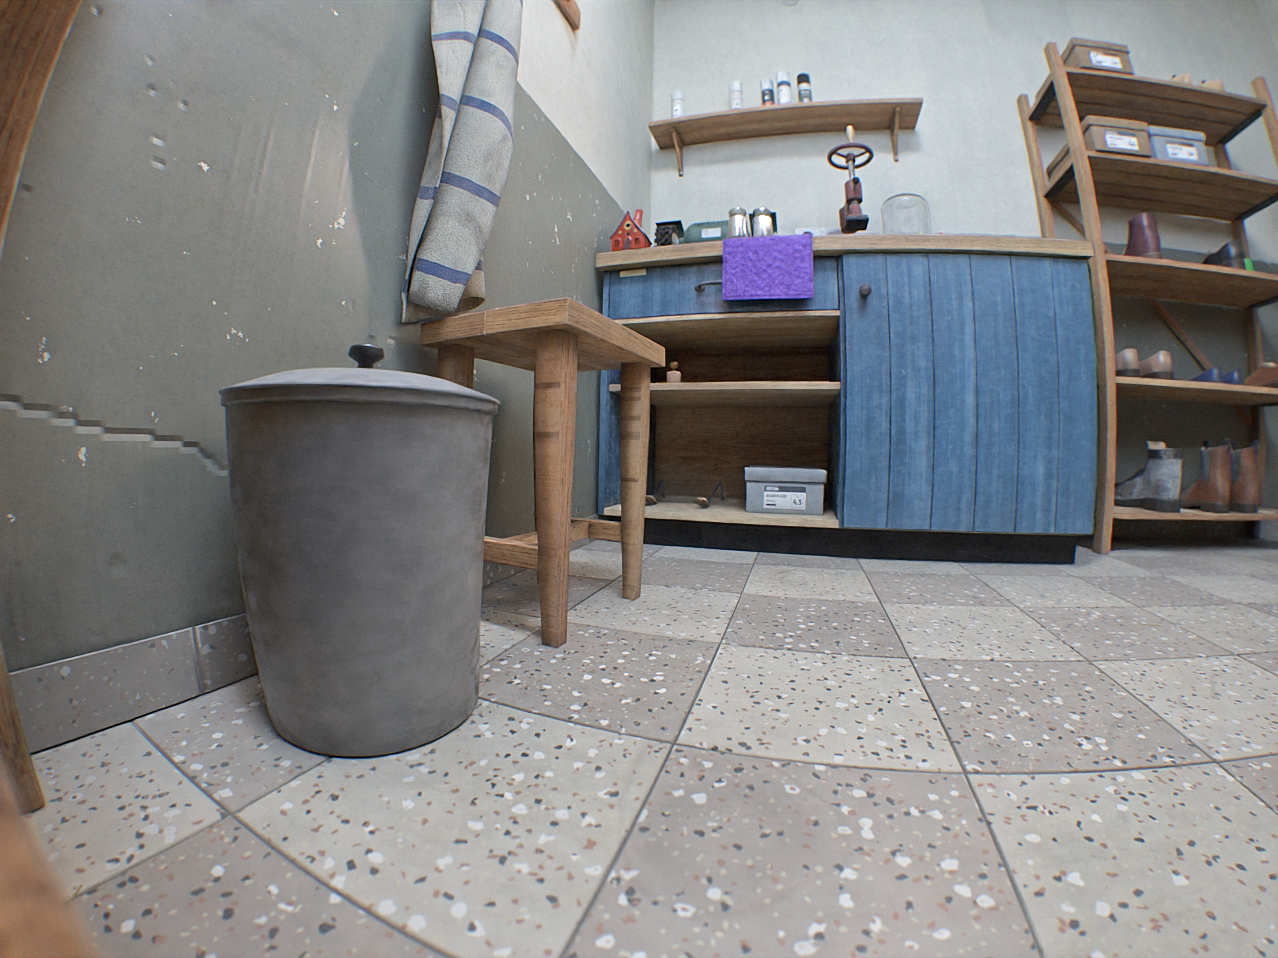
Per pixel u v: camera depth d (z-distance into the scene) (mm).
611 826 295
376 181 591
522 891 231
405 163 637
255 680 436
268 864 212
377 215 602
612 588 906
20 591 236
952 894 207
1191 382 954
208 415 409
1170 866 170
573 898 229
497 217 875
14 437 235
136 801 223
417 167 662
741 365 1695
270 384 301
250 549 324
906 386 1069
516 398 982
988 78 1366
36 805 174
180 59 308
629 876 249
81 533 289
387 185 611
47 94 207
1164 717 325
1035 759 319
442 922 201
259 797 270
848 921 203
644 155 1718
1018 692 437
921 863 237
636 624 714
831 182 1593
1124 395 1220
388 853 246
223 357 420
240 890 187
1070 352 931
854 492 1114
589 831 289
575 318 584
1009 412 988
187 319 378
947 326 1031
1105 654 489
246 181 414
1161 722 319
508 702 465
